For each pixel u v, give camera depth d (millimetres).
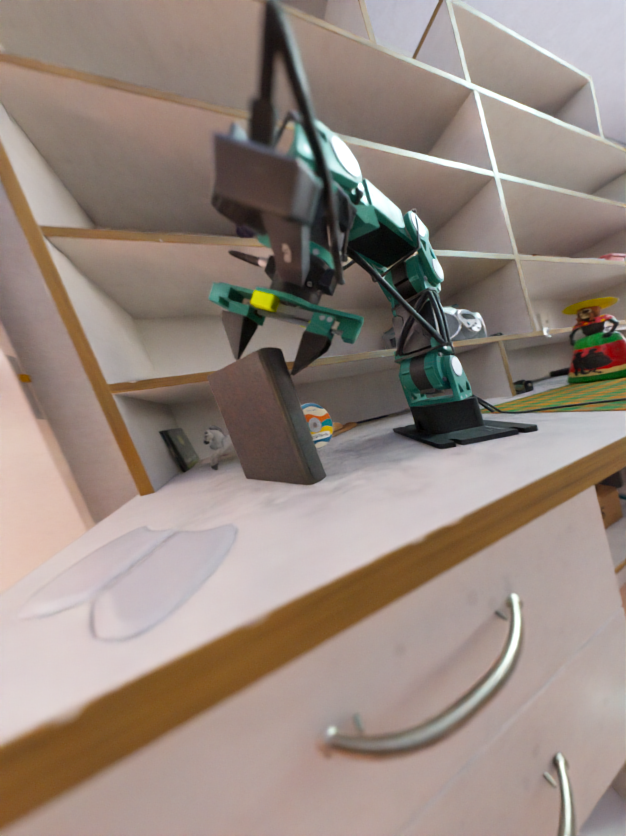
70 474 466
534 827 182
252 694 113
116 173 448
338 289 622
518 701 179
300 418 247
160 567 142
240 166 102
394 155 519
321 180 120
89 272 389
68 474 461
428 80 573
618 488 745
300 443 241
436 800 150
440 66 635
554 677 196
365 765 133
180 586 121
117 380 361
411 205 672
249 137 105
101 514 543
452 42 597
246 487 281
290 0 543
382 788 136
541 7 859
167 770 100
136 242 348
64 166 421
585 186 1049
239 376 261
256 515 196
